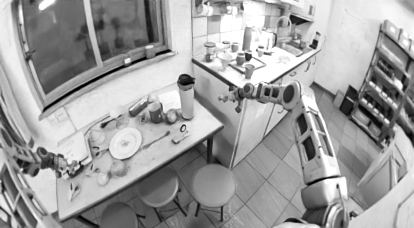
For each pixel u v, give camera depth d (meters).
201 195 0.830
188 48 1.136
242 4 1.202
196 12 0.998
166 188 0.850
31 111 0.445
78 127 0.779
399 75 0.935
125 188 0.570
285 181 1.329
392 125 1.097
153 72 1.037
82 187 0.508
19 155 0.131
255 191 1.279
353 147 1.534
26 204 0.071
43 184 0.605
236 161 1.403
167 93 1.084
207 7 0.942
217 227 1.043
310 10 1.662
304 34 2.141
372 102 1.570
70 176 0.489
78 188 0.497
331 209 0.181
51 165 0.345
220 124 0.875
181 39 1.053
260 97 0.643
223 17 1.181
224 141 1.289
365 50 1.541
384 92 1.284
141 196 0.792
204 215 1.121
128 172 0.621
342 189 0.199
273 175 1.392
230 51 1.346
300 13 1.693
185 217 1.099
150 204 0.764
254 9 1.365
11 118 0.260
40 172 0.573
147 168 0.649
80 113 0.758
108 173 0.598
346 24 1.700
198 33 1.112
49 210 0.673
